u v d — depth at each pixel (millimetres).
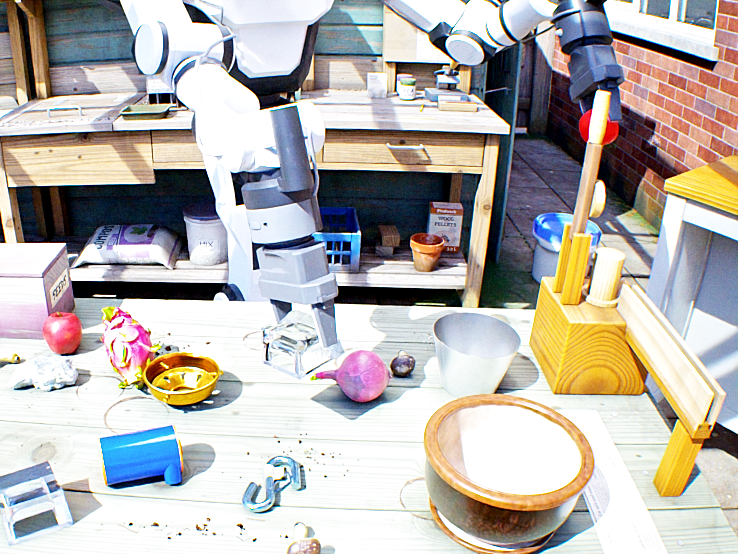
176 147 2269
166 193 2972
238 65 1163
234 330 1163
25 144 2336
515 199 3949
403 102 2354
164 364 1011
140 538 755
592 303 923
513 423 769
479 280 2329
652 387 1735
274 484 801
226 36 948
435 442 704
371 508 778
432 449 694
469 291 2356
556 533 711
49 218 3111
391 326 1148
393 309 1201
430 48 2411
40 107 2579
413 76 2542
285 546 734
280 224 790
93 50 2706
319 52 2586
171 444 819
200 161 2281
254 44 1141
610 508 730
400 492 796
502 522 637
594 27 913
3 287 1125
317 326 824
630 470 787
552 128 5212
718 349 1655
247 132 760
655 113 3410
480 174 2177
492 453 785
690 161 3052
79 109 2345
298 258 799
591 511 733
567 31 941
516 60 2664
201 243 2623
